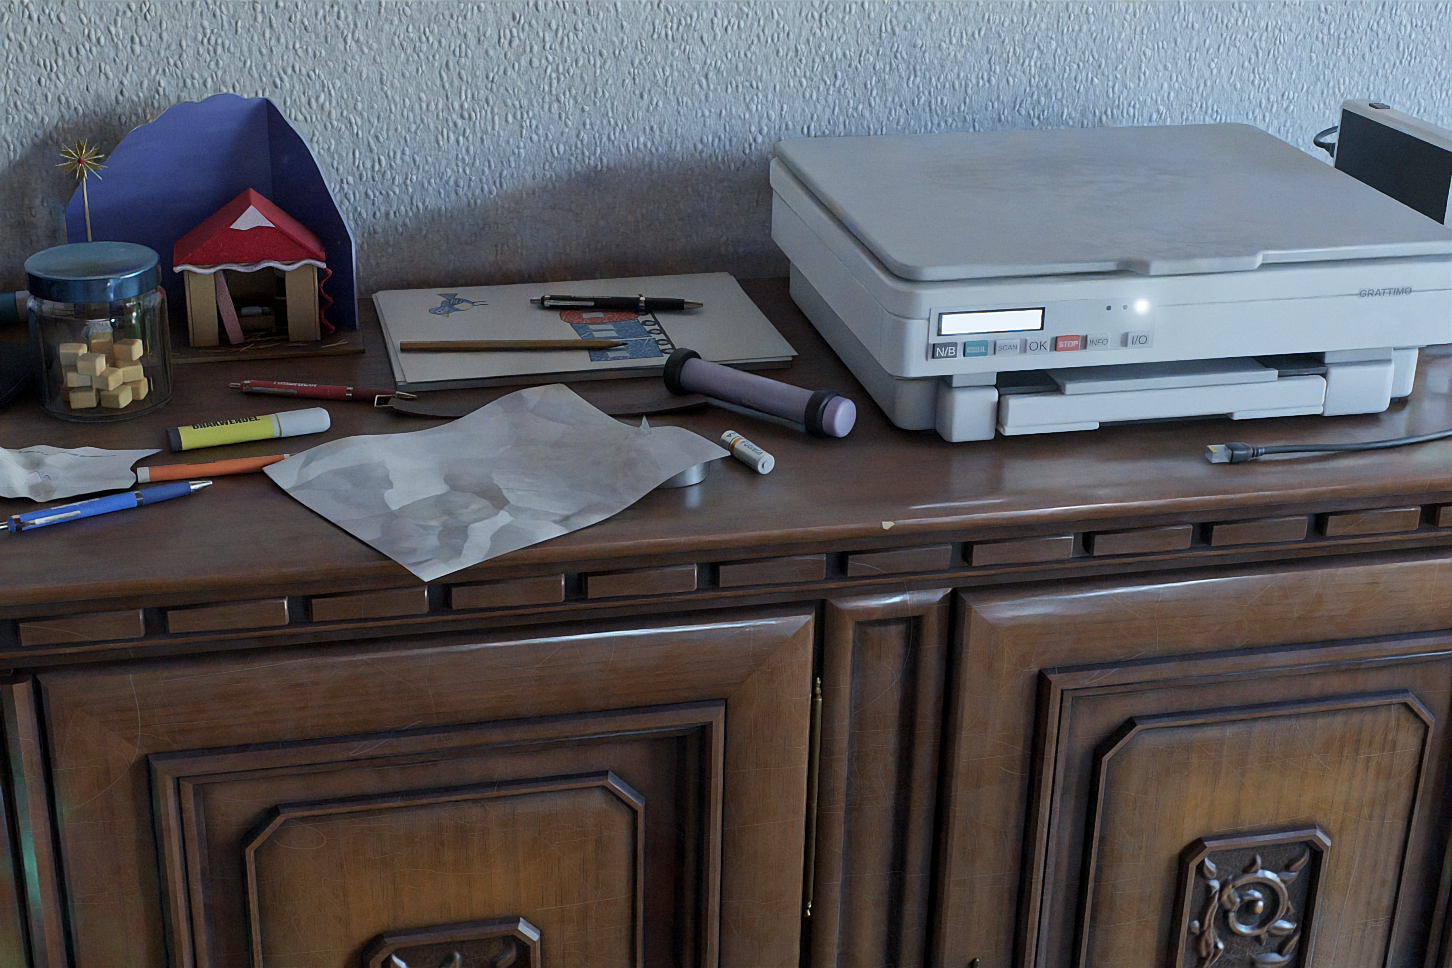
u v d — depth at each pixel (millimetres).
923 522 1342
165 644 1330
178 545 1272
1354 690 1579
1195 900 1612
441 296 1691
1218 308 1438
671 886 1506
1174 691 1540
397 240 1721
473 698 1394
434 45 1665
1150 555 1472
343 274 1615
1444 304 1479
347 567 1262
